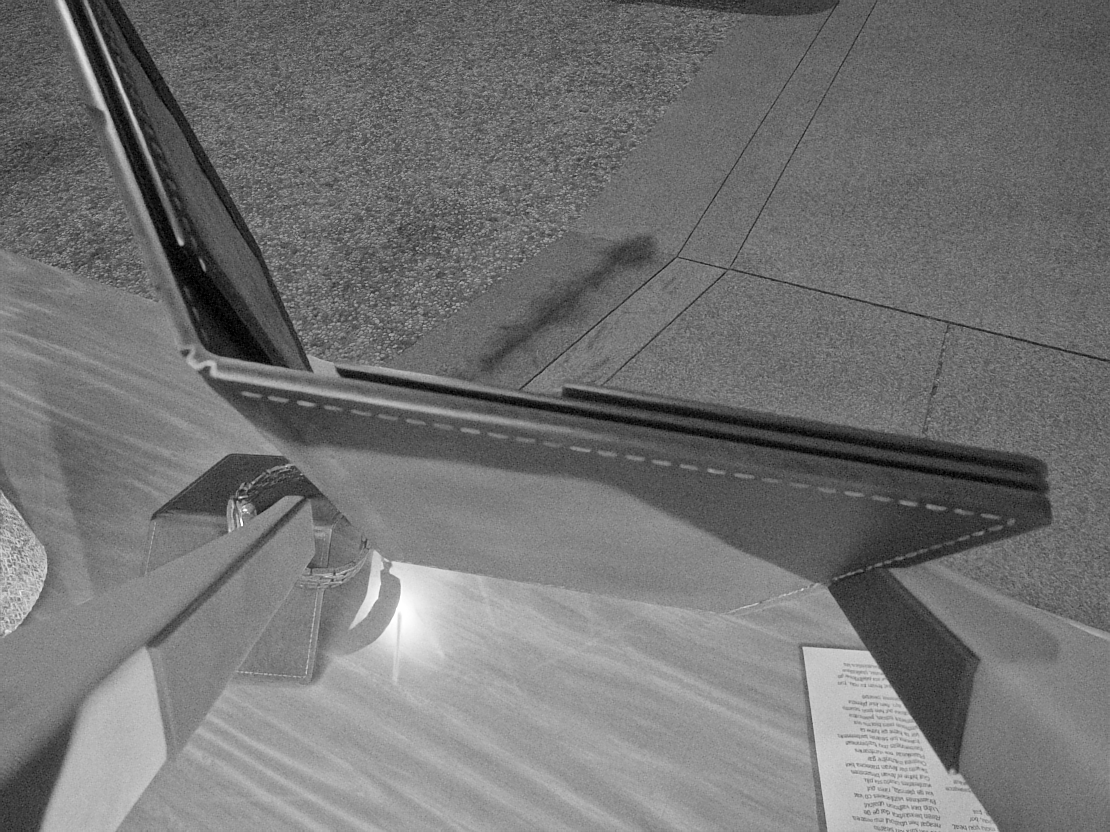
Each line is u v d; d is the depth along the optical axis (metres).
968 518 0.074
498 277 1.771
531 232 1.889
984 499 0.069
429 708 0.384
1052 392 1.423
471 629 0.412
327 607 0.427
